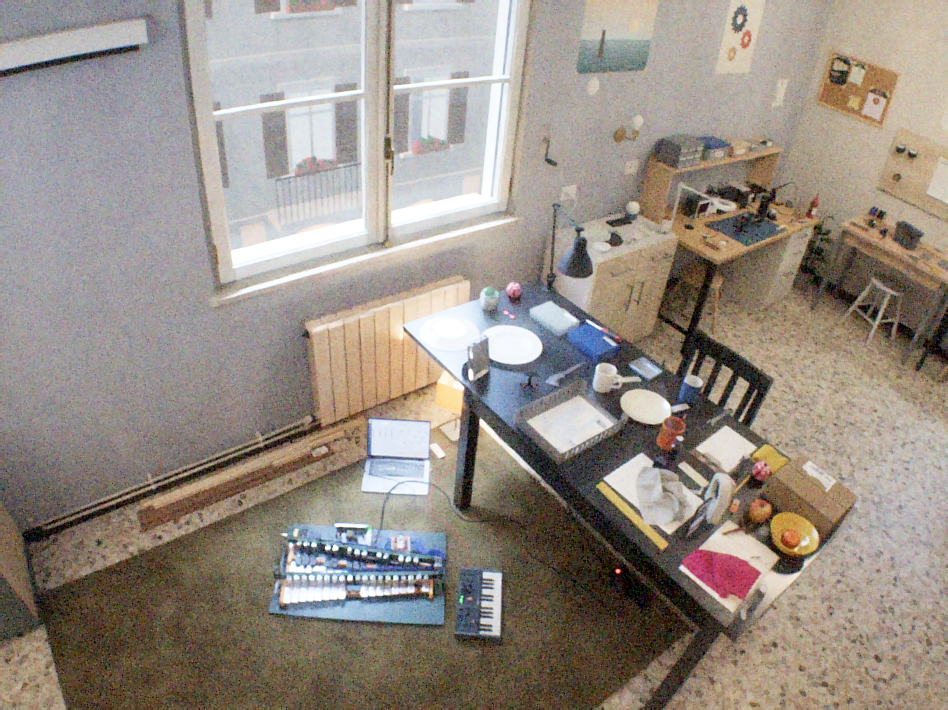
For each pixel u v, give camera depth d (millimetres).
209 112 2091
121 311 2246
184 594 2374
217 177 2244
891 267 4435
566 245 3421
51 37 1541
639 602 2500
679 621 2461
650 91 3411
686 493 2057
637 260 3487
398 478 2986
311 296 2779
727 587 1731
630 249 3428
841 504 1899
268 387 2901
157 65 1865
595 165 3470
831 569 2703
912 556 2762
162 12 1779
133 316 2289
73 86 1728
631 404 2402
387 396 3259
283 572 2415
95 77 1758
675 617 2478
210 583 2434
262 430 3017
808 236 4306
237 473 2871
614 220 3698
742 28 3605
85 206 1959
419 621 2382
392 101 2525
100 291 2151
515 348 2639
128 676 2050
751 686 2231
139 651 2141
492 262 3387
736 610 1693
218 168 2228
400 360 3174
